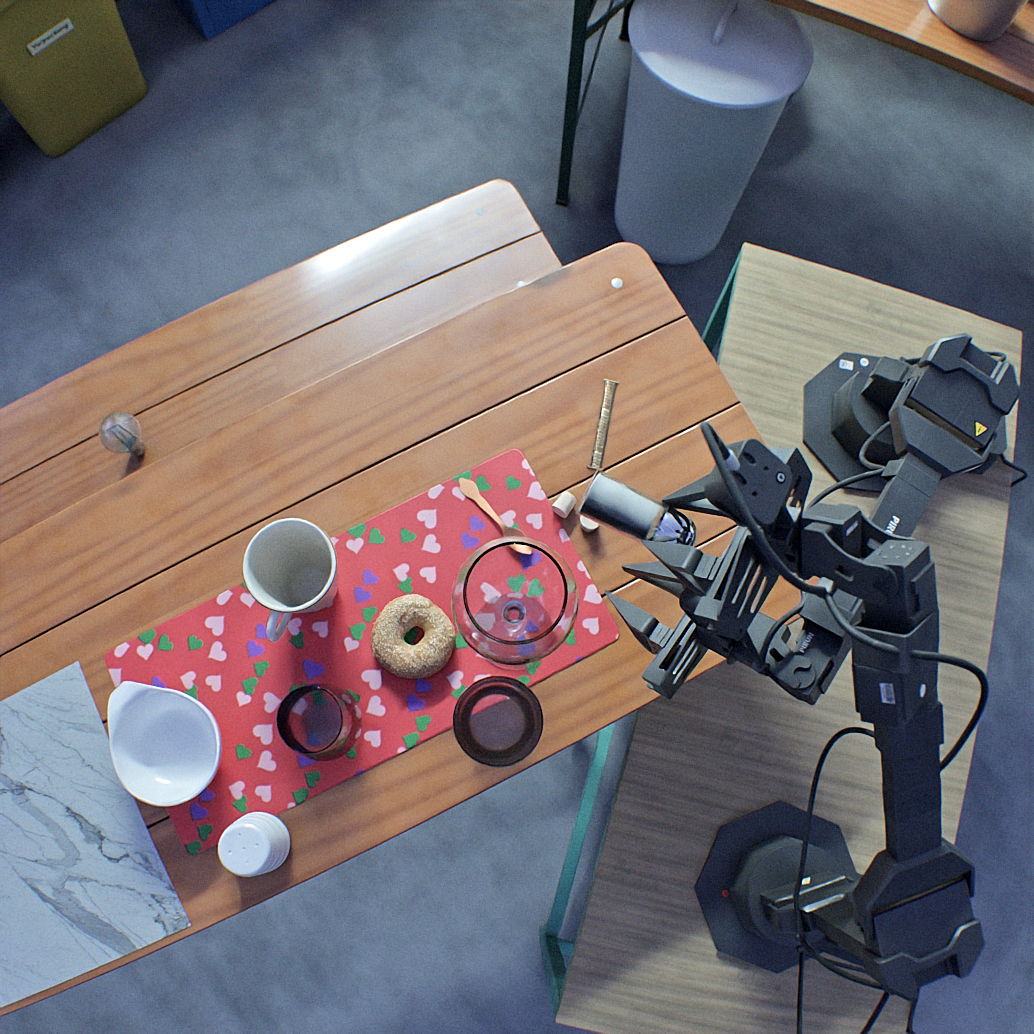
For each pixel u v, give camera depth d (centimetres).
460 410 103.1
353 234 194.8
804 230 196.4
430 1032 156.4
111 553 98.8
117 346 188.2
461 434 102.4
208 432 133.9
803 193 198.9
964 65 118.5
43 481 131.9
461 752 94.1
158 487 100.6
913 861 64.7
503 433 102.5
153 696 90.5
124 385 135.7
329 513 100.1
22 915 88.9
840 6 119.4
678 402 103.6
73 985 87.3
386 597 97.8
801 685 76.7
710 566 66.6
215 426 134.2
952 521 120.1
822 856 101.7
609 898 108.2
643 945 106.8
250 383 135.8
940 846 65.0
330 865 91.2
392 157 199.8
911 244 196.3
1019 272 195.4
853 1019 104.3
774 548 63.4
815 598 76.6
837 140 202.9
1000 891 162.4
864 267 194.5
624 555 99.3
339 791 93.0
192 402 135.1
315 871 91.0
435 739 94.4
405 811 92.6
